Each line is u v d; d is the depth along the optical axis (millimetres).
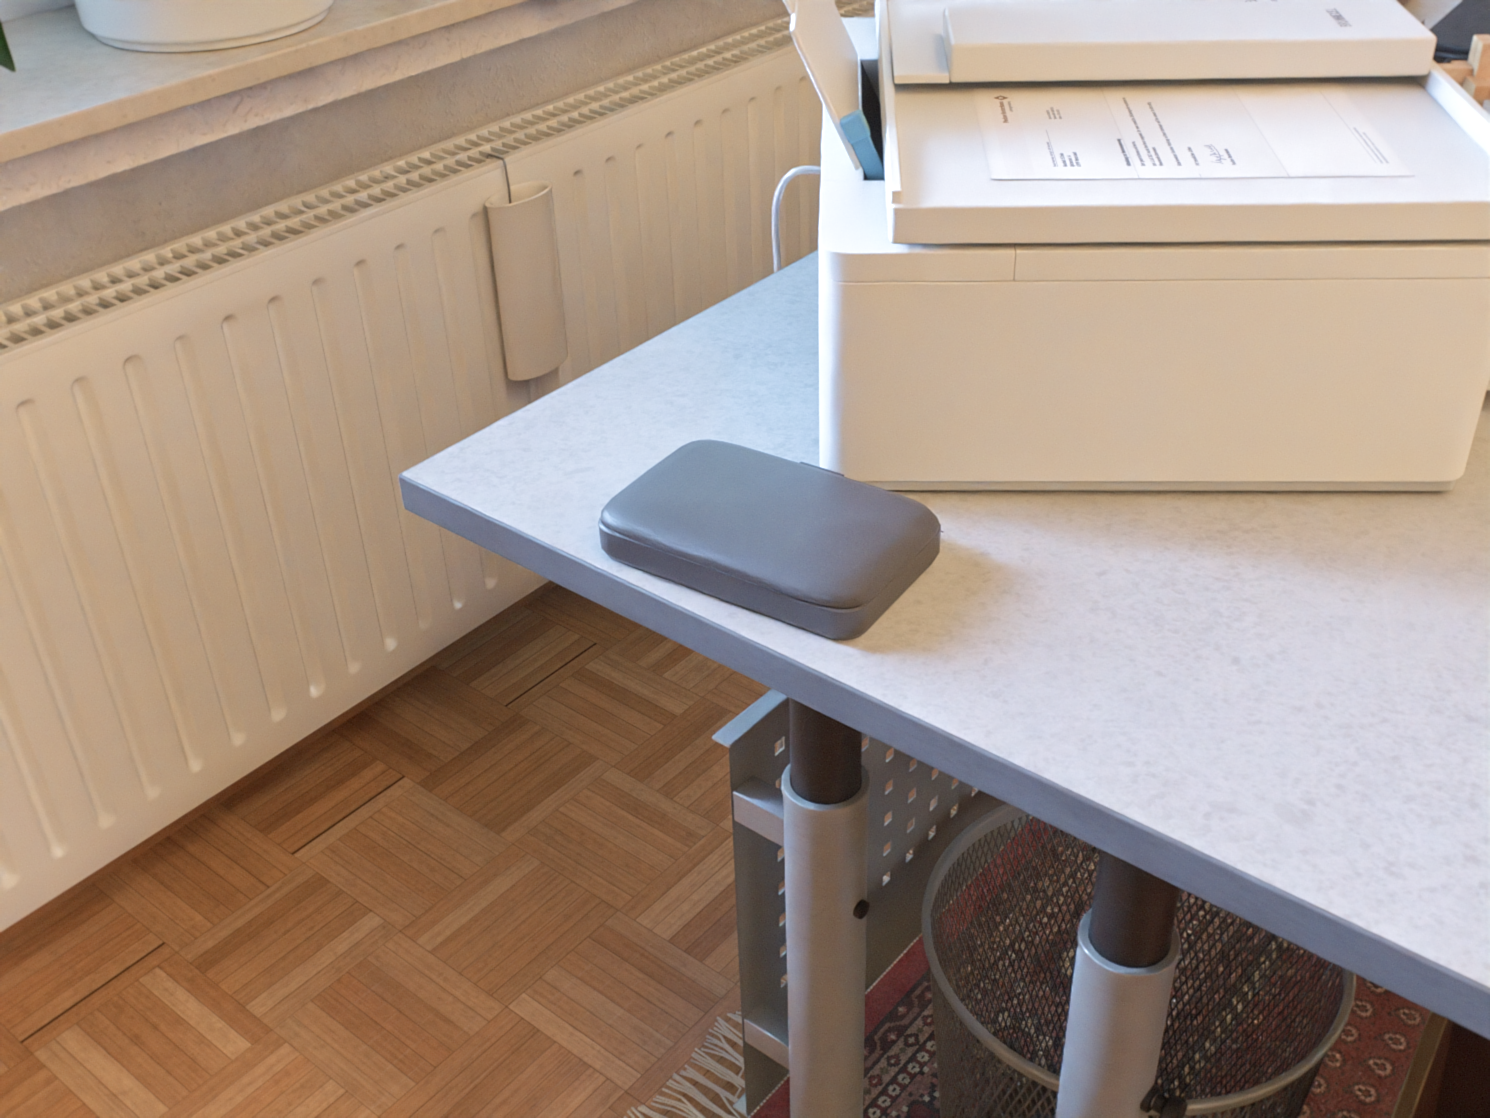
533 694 1934
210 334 1407
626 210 1780
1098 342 802
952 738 699
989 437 837
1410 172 783
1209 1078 1432
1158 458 839
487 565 1814
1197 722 701
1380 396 812
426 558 1721
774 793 953
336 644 1660
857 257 782
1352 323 790
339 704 1694
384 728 1888
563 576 839
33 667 1383
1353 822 647
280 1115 1437
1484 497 849
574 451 917
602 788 1789
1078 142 832
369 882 1677
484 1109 1436
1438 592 778
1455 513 836
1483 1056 1090
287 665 1616
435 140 1726
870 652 750
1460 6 1541
